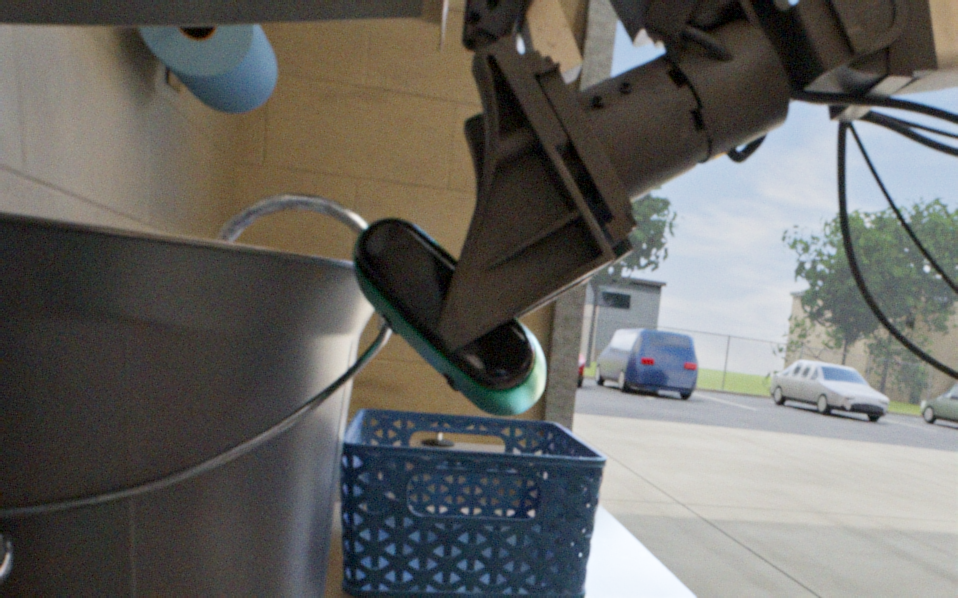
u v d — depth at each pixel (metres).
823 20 0.359
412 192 1.799
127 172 1.055
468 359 0.350
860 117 0.449
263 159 1.675
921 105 0.428
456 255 1.870
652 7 0.351
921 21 0.378
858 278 0.585
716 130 0.377
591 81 1.799
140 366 0.335
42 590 0.343
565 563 0.645
